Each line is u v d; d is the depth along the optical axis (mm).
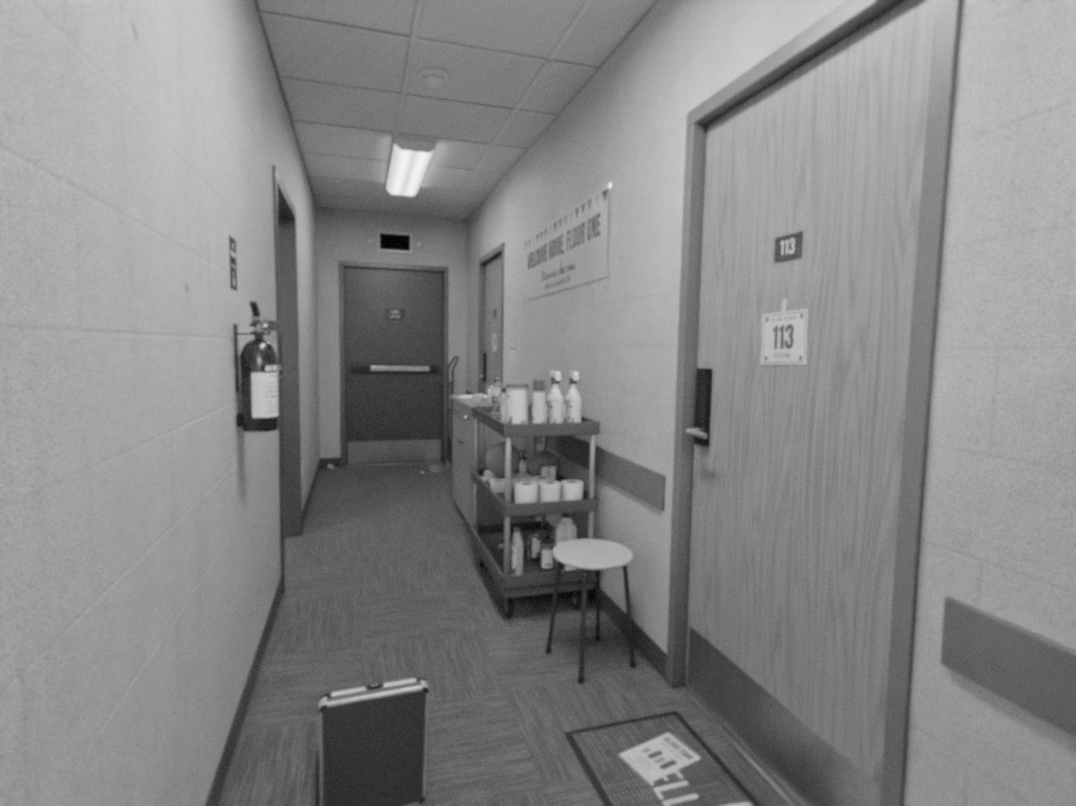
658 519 2365
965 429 1172
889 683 1331
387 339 6270
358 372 6214
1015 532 1086
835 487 1541
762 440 1816
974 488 1156
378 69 2957
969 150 1162
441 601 2984
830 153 1550
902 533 1294
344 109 3468
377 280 6190
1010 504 1094
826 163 1563
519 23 2513
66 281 823
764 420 1806
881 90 1401
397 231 6168
